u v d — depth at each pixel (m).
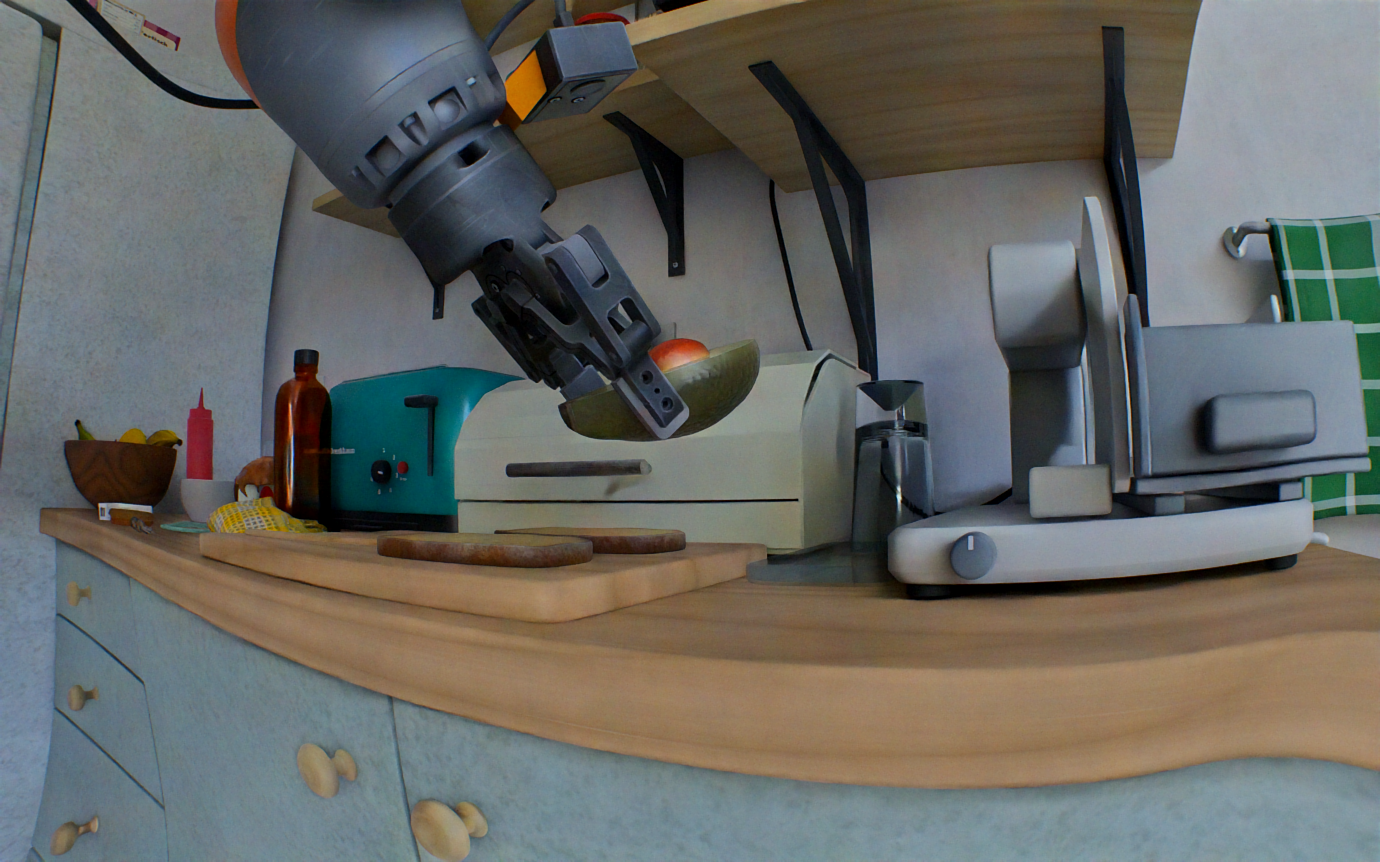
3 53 0.768
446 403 0.752
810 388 0.790
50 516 0.715
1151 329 0.294
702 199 0.940
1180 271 0.672
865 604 0.337
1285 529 0.248
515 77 0.351
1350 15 0.566
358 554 0.390
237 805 0.435
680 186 0.951
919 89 0.619
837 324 0.849
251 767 0.414
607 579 0.329
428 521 0.745
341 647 0.318
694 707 0.235
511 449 0.669
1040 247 0.500
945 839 0.216
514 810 0.296
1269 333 0.261
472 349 1.092
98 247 0.882
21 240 0.775
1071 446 0.592
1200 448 0.279
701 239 0.935
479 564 0.357
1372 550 0.527
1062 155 0.726
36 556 0.771
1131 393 0.294
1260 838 0.162
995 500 0.638
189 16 1.533
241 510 0.613
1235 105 0.623
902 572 0.339
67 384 0.835
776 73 0.597
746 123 0.703
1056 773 0.182
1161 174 0.683
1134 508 0.381
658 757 0.240
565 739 0.257
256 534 0.476
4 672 0.733
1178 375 0.286
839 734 0.214
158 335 1.042
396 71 0.282
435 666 0.288
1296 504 0.248
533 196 0.333
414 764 0.326
